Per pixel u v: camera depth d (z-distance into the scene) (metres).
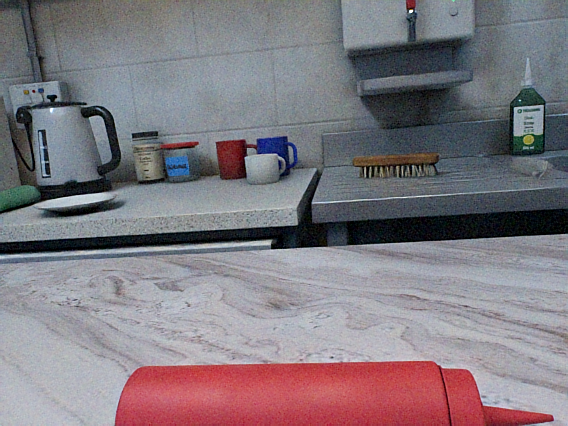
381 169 0.953
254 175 1.032
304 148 1.280
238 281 0.531
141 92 1.299
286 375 0.227
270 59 1.240
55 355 0.387
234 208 0.761
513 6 1.147
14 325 0.460
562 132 1.183
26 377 0.355
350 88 1.232
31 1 1.280
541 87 1.179
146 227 0.761
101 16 1.267
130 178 1.357
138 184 1.257
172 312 0.457
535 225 0.993
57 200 0.921
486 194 0.717
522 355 0.325
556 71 1.167
